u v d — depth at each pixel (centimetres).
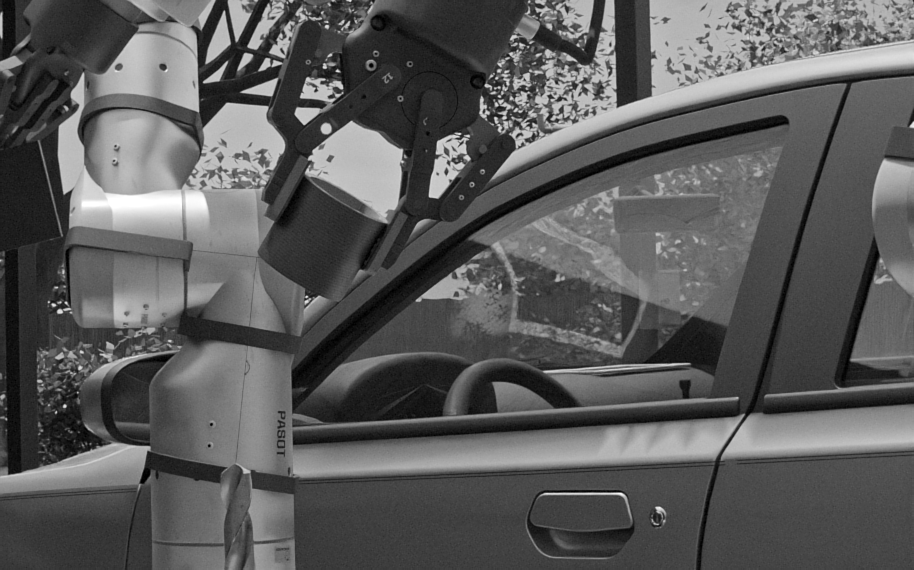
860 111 253.7
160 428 178.1
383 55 112.5
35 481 329.2
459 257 291.7
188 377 176.5
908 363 396.0
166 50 187.1
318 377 302.9
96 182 181.1
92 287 175.6
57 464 355.0
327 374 303.1
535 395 360.1
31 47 150.2
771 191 256.6
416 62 112.9
